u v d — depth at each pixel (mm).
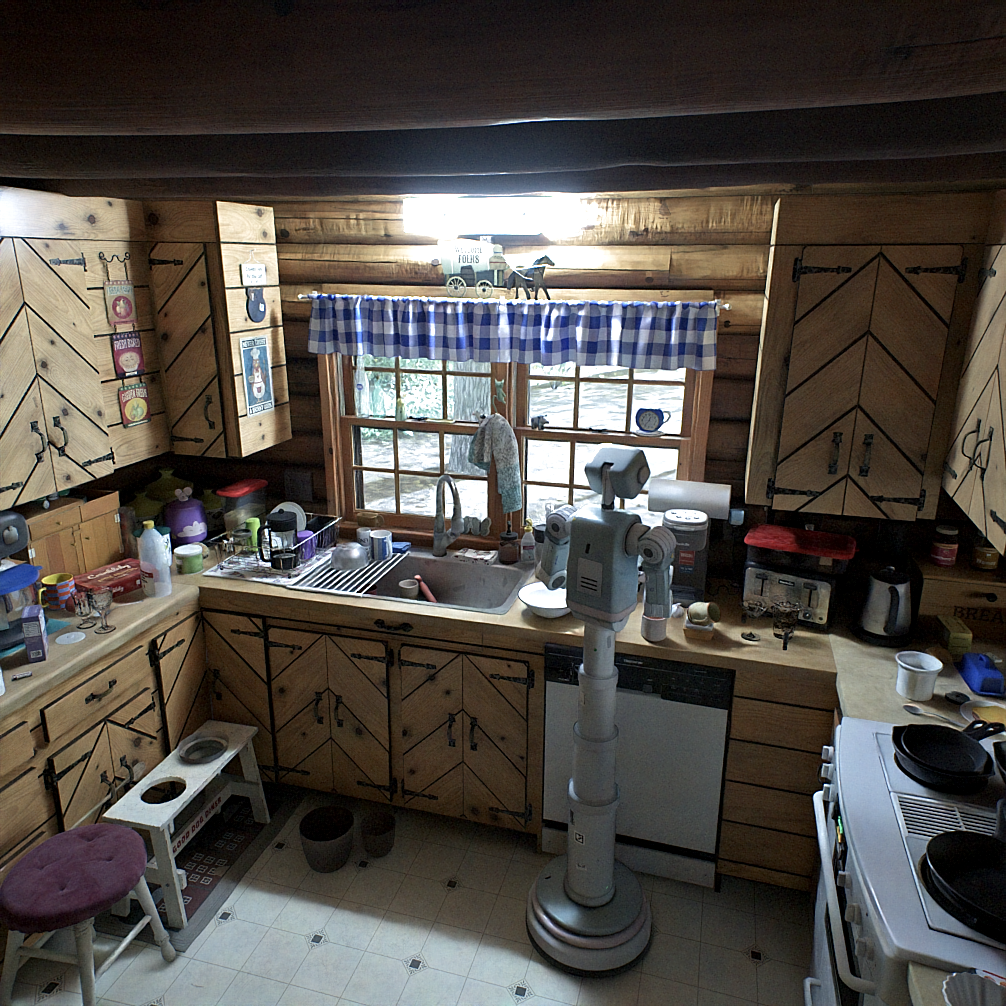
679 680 2511
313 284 3220
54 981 2451
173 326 2969
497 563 3180
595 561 2182
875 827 1722
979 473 1995
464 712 2799
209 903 2695
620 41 883
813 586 2598
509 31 906
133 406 2936
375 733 2933
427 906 2692
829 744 2483
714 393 2875
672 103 940
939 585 2590
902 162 1883
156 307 2992
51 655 2451
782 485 2522
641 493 3091
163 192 2450
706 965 2486
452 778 2893
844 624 2696
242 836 3002
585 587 2219
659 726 2597
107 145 1752
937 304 2268
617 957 2420
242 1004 2352
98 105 1107
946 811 1775
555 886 2579
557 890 2564
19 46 1078
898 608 2463
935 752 1920
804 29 837
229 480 3556
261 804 3036
